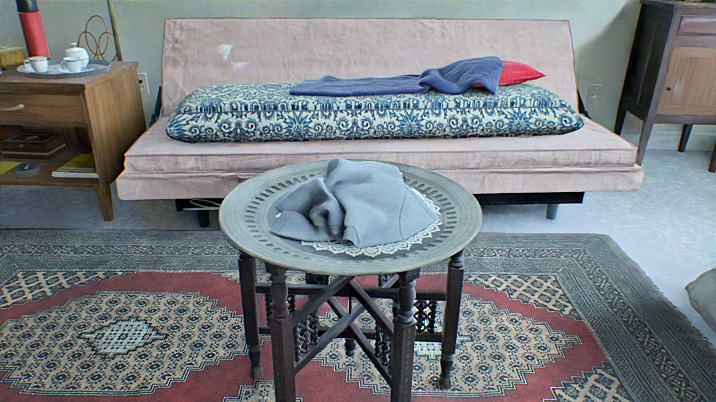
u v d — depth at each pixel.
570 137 1.982
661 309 1.636
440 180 1.269
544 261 1.884
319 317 1.575
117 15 2.904
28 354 1.419
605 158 1.910
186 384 1.325
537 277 1.788
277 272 0.949
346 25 2.347
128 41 2.959
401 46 2.344
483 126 1.890
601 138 1.983
